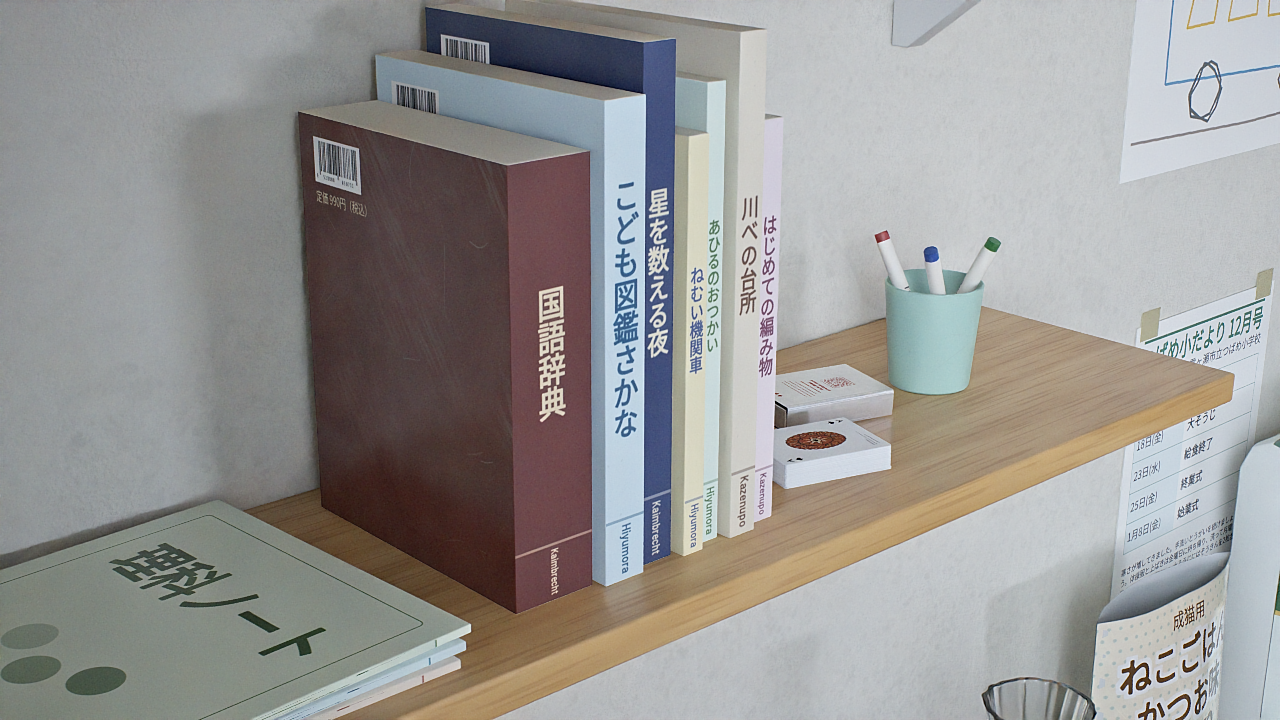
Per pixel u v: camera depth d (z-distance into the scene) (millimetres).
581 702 1009
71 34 705
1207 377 1005
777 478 847
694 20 748
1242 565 1445
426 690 654
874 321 1111
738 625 1091
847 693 1190
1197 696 1300
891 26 1052
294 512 812
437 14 784
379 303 741
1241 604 1454
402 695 650
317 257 772
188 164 755
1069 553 1348
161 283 760
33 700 621
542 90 699
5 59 689
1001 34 1129
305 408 828
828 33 1015
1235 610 1460
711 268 743
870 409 933
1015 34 1139
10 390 724
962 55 1106
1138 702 1263
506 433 691
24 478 738
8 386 723
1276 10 1360
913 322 960
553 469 708
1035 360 1033
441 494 736
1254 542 1431
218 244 774
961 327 960
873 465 863
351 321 762
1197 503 1470
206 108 754
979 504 861
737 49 717
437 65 753
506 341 677
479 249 678
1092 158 1237
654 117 699
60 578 716
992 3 1115
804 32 1001
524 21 741
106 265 740
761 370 781
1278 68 1385
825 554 785
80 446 752
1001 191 1171
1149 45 1249
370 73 807
